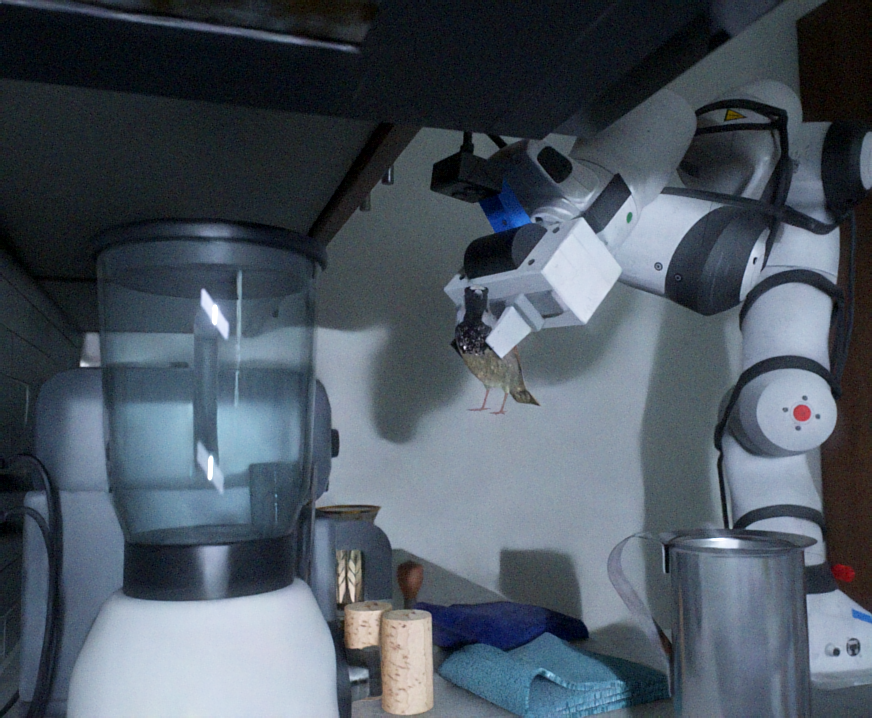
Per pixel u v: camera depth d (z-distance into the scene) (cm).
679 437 195.2
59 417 68.2
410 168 178.4
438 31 31.1
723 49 209.9
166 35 31.0
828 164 94.2
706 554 52.4
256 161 61.0
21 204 71.0
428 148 180.2
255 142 57.0
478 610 93.7
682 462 194.9
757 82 92.1
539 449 182.8
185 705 41.3
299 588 48.8
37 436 68.7
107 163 60.8
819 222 100.6
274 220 77.6
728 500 198.3
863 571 195.4
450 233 180.2
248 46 32.0
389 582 87.7
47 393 68.9
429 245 178.3
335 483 166.9
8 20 29.7
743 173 81.2
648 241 70.6
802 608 52.3
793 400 94.5
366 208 83.3
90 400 68.9
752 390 99.5
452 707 69.8
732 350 202.6
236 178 64.9
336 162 61.5
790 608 51.5
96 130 54.3
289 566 49.0
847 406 200.5
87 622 67.4
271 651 44.1
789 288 102.7
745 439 103.2
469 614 88.9
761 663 50.7
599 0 29.1
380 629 72.8
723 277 67.8
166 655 42.4
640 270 72.0
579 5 29.4
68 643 66.8
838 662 98.6
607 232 63.1
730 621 51.4
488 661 70.6
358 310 171.7
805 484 104.9
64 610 66.9
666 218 70.1
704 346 199.9
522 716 65.5
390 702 68.6
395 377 173.1
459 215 181.3
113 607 45.3
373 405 171.0
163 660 42.2
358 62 33.5
